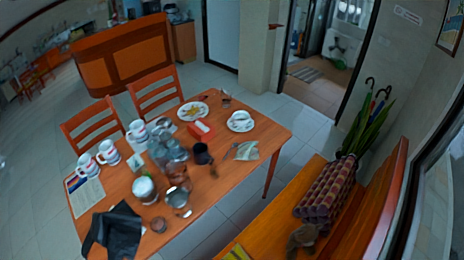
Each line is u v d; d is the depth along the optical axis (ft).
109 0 15.081
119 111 7.887
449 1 1.247
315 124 7.498
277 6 5.740
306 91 9.174
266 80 8.316
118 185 2.652
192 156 3.057
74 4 12.305
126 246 2.026
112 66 7.676
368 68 5.030
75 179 2.656
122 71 8.285
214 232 4.703
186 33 9.556
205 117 3.682
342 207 3.466
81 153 3.486
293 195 3.834
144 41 8.145
